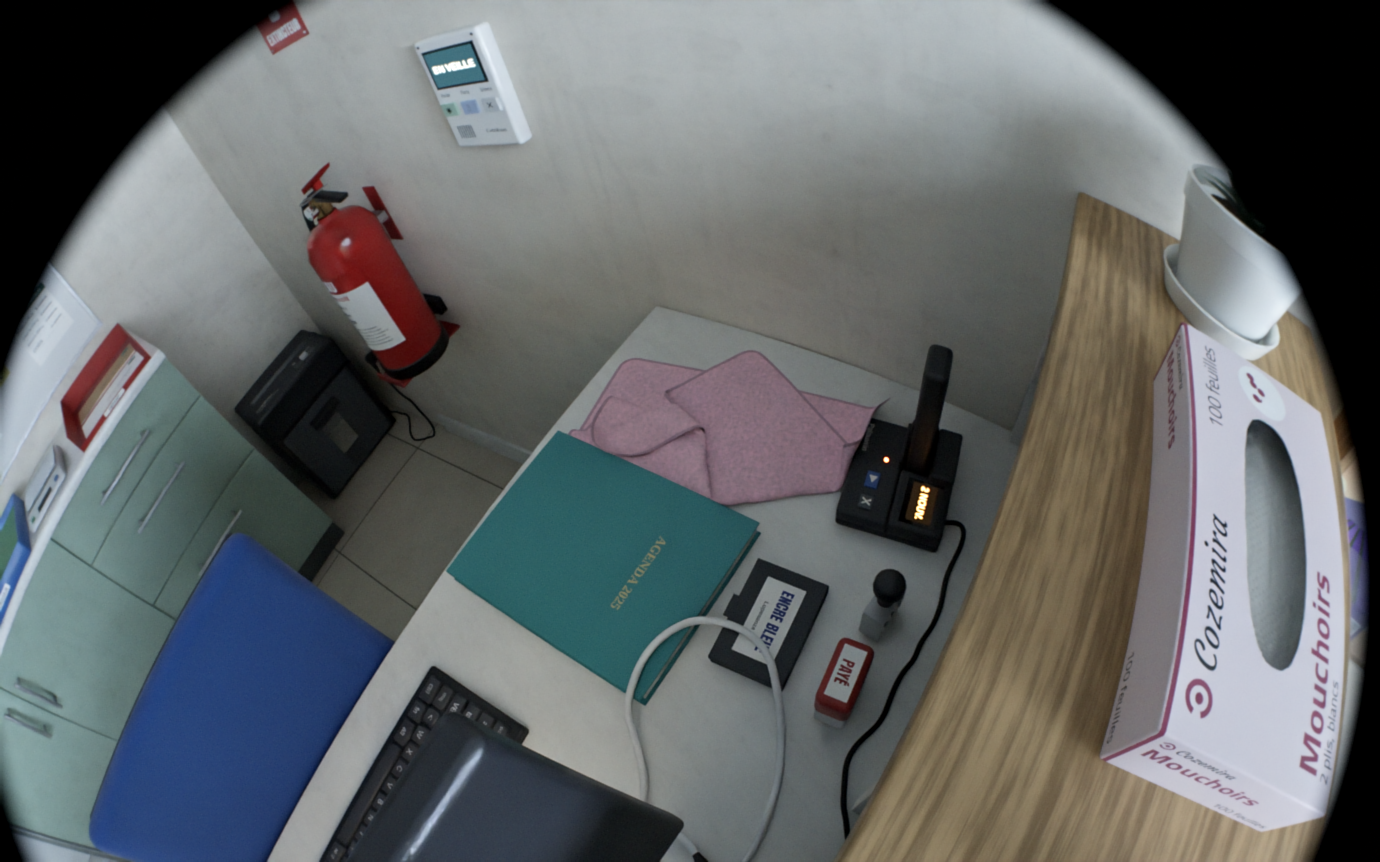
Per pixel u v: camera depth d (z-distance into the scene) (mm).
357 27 492
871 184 479
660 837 395
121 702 1123
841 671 502
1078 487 248
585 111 552
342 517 1776
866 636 587
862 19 317
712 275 719
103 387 946
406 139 707
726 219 621
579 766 586
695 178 585
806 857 514
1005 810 202
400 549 1674
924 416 536
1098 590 227
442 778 154
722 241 657
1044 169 353
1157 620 188
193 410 1078
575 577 644
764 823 527
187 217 1060
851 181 489
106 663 1056
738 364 752
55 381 916
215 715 505
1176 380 221
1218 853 166
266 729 568
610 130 567
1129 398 262
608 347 994
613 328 937
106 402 896
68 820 980
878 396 698
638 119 536
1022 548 242
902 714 550
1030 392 560
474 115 589
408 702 646
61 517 839
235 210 1167
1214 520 177
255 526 1379
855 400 701
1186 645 163
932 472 595
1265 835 160
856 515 608
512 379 1295
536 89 542
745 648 586
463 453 1773
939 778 213
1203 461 188
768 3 340
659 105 506
